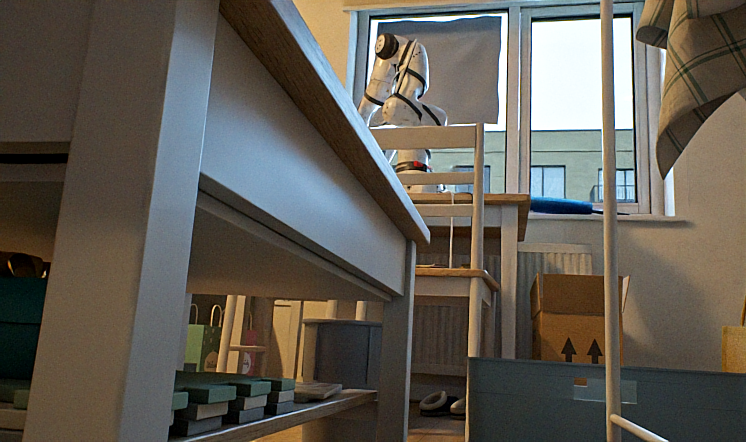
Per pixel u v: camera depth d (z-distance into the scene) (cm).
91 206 26.1
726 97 52.4
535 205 288.6
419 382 284.1
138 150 26.2
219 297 263.4
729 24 49.1
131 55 27.3
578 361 186.8
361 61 342.7
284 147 44.1
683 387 77.7
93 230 25.8
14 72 29.7
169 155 27.2
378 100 253.6
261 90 39.8
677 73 49.3
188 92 28.8
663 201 295.1
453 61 331.9
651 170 299.2
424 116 227.4
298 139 47.0
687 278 270.2
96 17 28.1
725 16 49.2
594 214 300.4
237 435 46.5
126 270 25.1
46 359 25.0
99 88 27.3
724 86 47.8
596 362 185.7
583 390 125.7
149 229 25.8
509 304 199.6
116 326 24.7
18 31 30.1
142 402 25.5
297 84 42.9
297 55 38.6
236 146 36.3
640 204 298.3
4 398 36.0
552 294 190.4
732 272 267.1
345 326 109.8
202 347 215.4
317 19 334.3
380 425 93.7
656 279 272.7
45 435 24.4
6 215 42.2
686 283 269.9
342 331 109.7
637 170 302.2
